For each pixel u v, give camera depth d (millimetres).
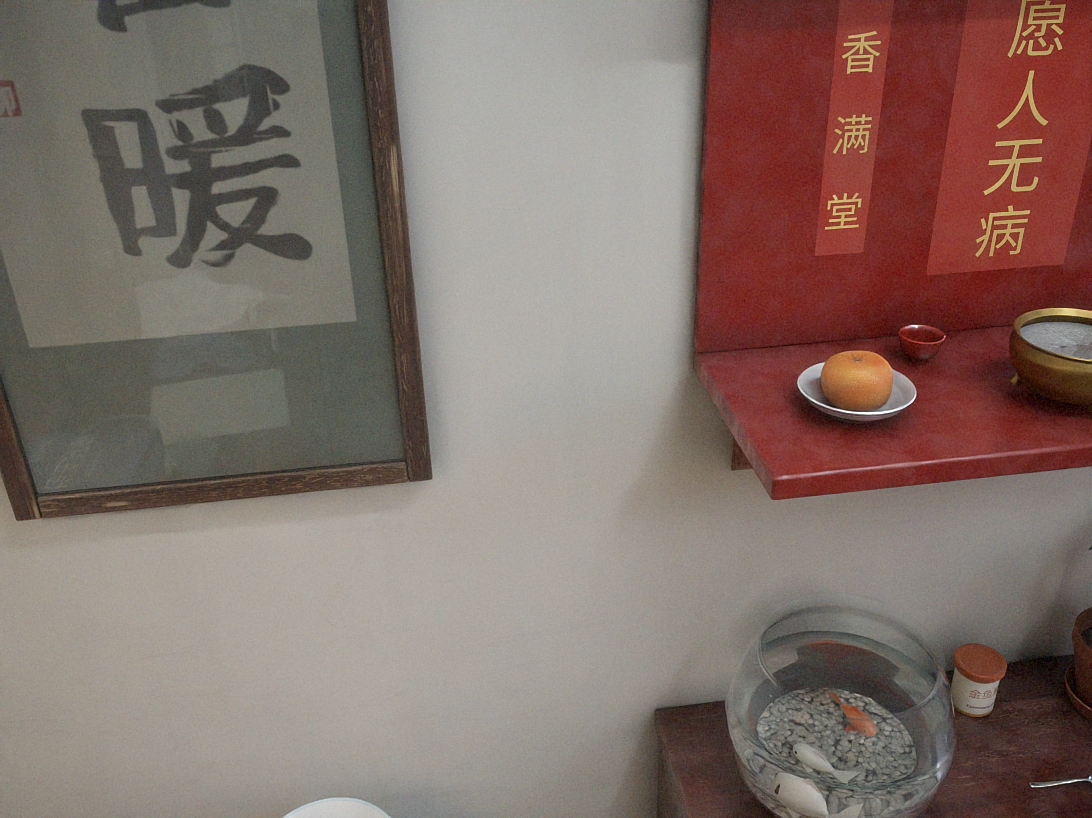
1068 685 1280
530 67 908
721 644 1266
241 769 1248
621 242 998
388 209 925
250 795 1270
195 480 1031
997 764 1204
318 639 1171
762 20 902
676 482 1141
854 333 1066
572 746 1311
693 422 1108
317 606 1150
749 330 1046
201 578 1110
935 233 1025
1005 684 1316
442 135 925
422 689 1229
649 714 1304
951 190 1005
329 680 1202
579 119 936
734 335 1047
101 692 1162
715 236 992
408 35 881
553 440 1093
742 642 1269
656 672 1272
